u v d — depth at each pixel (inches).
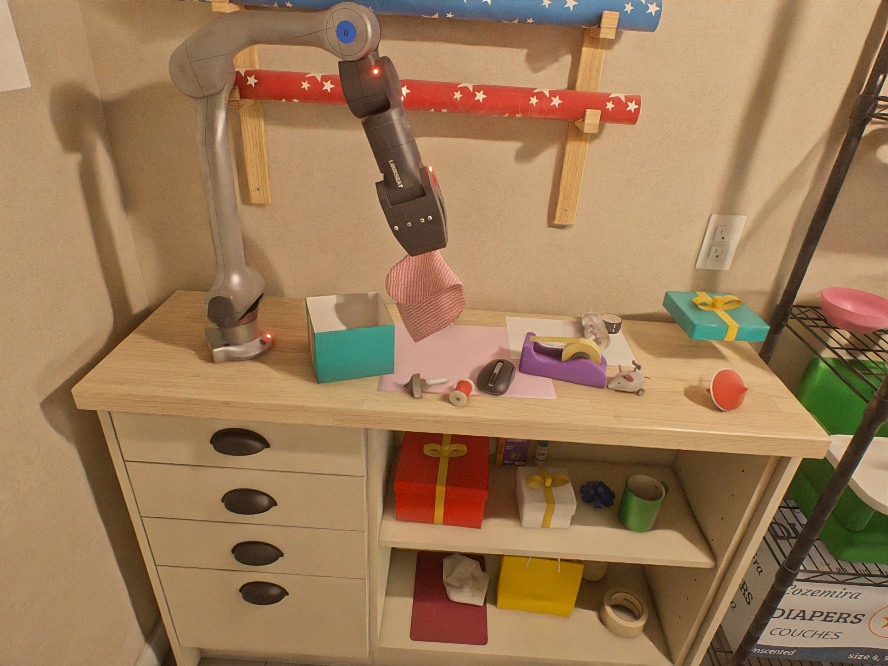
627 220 43.25
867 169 40.78
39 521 36.70
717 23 36.52
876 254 43.96
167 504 41.09
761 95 38.57
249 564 42.50
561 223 42.90
